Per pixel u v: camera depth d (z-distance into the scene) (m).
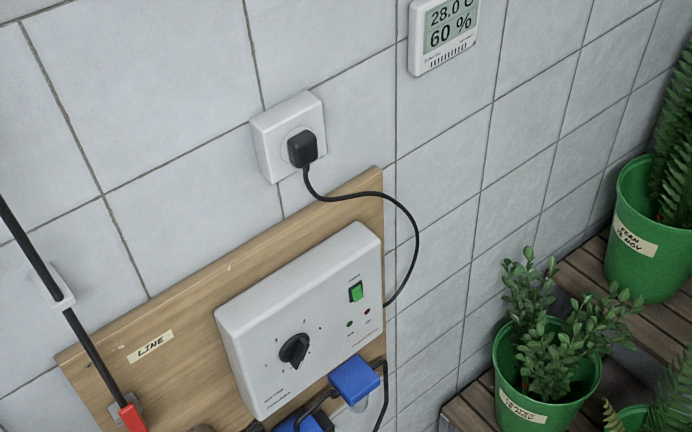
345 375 1.237
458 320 1.535
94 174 0.708
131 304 0.850
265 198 0.892
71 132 0.666
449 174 1.149
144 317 0.849
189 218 0.827
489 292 1.554
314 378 1.094
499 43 1.024
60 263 0.747
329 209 0.960
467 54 0.989
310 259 0.966
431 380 1.640
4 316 0.744
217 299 0.918
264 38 0.744
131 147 0.717
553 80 1.185
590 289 1.610
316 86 0.834
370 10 0.820
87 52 0.631
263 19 0.729
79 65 0.633
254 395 1.008
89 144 0.685
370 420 1.542
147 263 0.827
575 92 1.259
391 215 1.109
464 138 1.114
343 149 0.935
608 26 1.195
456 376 1.731
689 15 1.361
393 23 0.857
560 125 1.298
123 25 0.637
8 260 0.706
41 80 0.620
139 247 0.804
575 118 1.319
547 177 1.395
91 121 0.672
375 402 1.503
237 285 0.928
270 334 0.940
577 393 1.601
